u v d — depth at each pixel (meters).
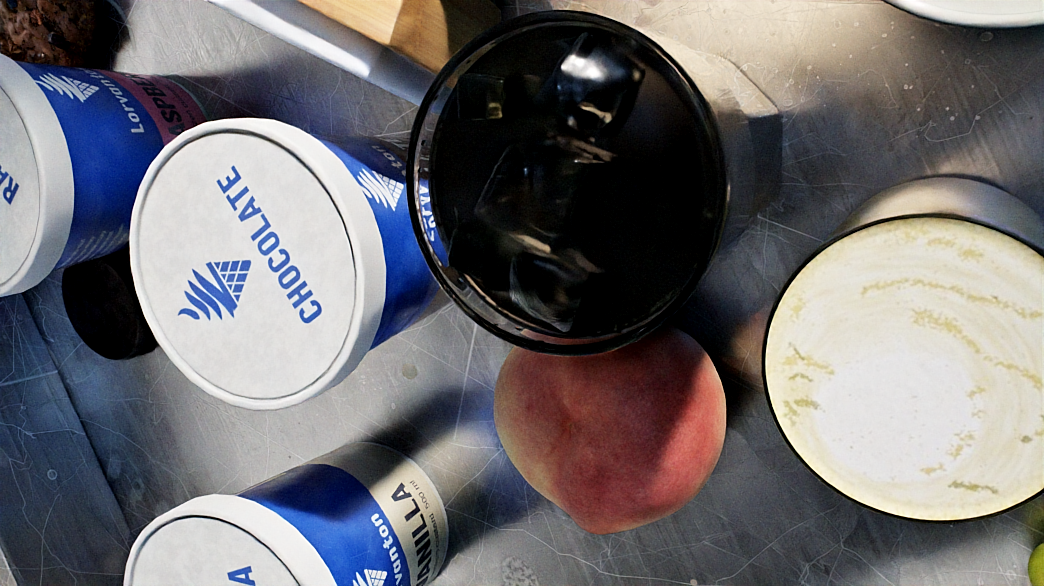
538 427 0.332
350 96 0.422
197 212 0.332
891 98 0.333
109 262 0.479
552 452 0.332
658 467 0.320
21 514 0.484
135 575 0.380
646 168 0.248
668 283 0.252
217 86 0.450
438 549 0.434
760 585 0.387
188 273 0.339
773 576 0.384
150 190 0.338
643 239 0.252
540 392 0.330
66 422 0.524
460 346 0.423
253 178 0.319
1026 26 0.236
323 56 0.316
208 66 0.450
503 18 0.386
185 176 0.331
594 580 0.418
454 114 0.267
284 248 0.319
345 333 0.316
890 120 0.334
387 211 0.334
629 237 0.254
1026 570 0.345
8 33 0.467
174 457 0.509
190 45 0.452
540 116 0.257
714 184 0.242
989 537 0.348
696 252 0.247
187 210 0.333
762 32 0.346
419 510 0.424
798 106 0.346
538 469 0.338
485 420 0.425
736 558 0.389
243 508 0.357
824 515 0.371
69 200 0.369
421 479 0.438
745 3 0.347
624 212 0.253
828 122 0.343
